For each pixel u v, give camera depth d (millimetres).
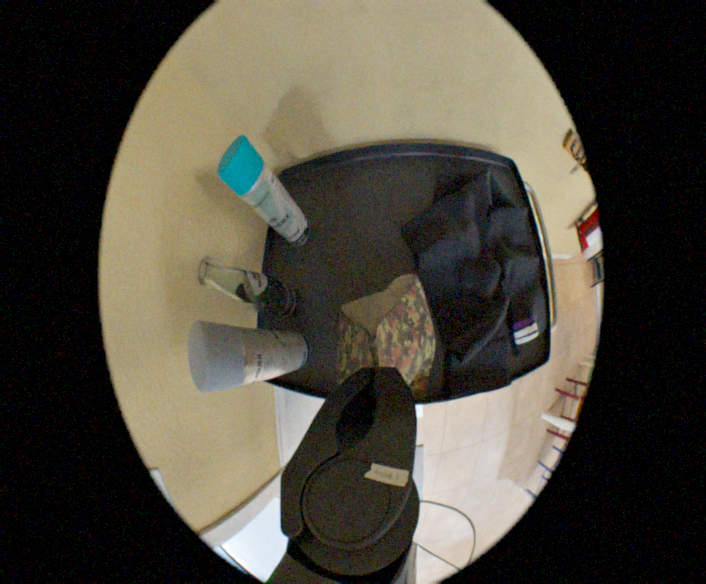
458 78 190
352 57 204
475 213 274
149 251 127
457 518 517
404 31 141
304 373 320
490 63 116
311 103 296
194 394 199
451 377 238
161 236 154
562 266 674
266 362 192
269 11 86
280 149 405
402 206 341
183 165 182
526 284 227
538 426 477
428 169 345
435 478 749
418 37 144
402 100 281
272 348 211
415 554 73
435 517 606
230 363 134
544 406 507
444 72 192
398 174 360
